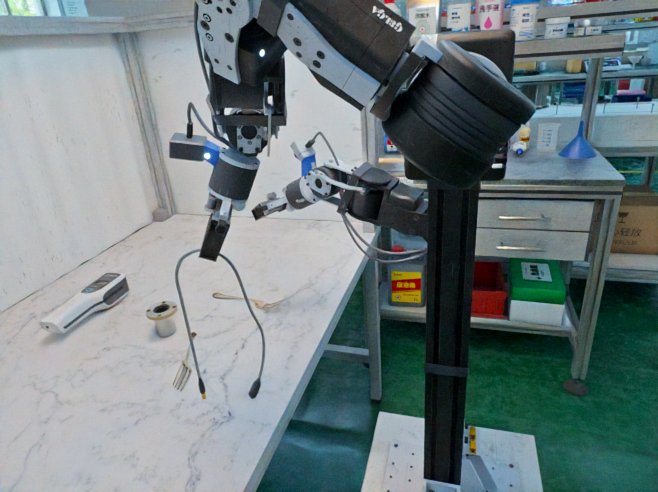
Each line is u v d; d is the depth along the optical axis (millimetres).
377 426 986
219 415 740
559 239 1469
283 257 1259
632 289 2248
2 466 682
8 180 1099
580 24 1484
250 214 1573
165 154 1574
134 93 1460
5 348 962
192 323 993
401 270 1830
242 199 605
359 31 361
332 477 1420
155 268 1258
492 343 1952
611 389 1664
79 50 1273
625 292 2229
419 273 1816
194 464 657
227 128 559
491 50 471
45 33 1124
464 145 372
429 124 373
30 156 1151
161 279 1195
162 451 683
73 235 1294
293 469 1457
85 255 1337
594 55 1440
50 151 1209
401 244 1929
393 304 1904
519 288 1687
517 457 890
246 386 798
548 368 1787
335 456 1490
